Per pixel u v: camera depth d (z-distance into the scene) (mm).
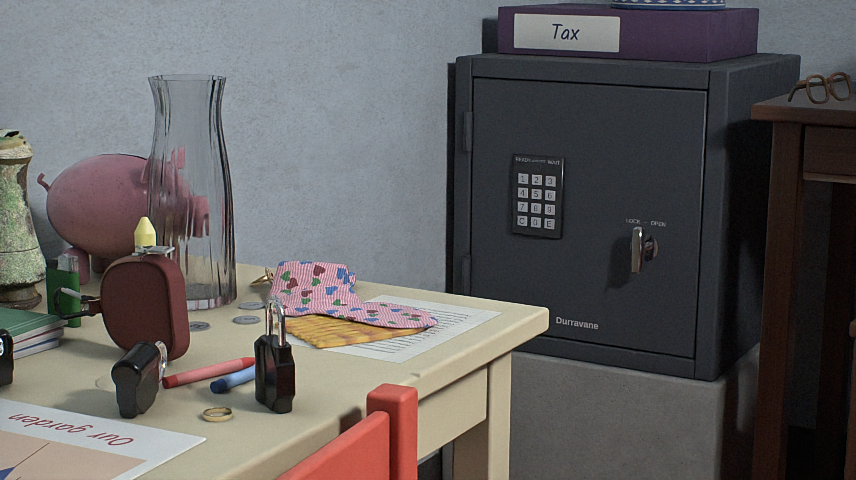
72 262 1117
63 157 1407
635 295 2010
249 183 1695
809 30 2238
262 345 928
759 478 1924
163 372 968
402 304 1214
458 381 1126
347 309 1157
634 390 2025
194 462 829
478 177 2107
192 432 881
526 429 2129
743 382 2075
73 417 903
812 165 1811
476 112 2089
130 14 1472
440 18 2078
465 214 2128
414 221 2075
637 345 2023
